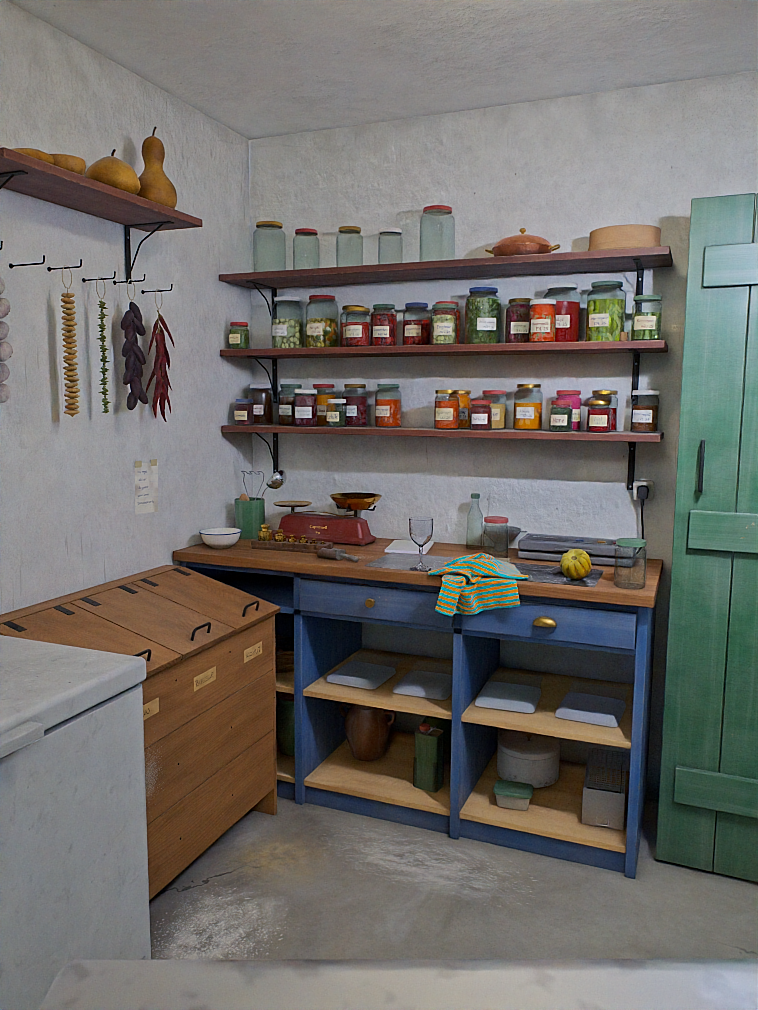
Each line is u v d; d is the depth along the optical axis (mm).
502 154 2788
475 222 2852
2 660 1727
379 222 2988
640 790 2394
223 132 2987
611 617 2284
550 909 2222
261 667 2576
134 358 2467
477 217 2847
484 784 2758
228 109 2823
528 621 2379
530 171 2758
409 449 3046
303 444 3218
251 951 2045
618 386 2728
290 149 3091
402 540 3014
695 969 627
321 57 2390
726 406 2223
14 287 2127
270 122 2953
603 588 2300
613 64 2426
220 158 2977
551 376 2811
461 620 2479
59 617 2158
